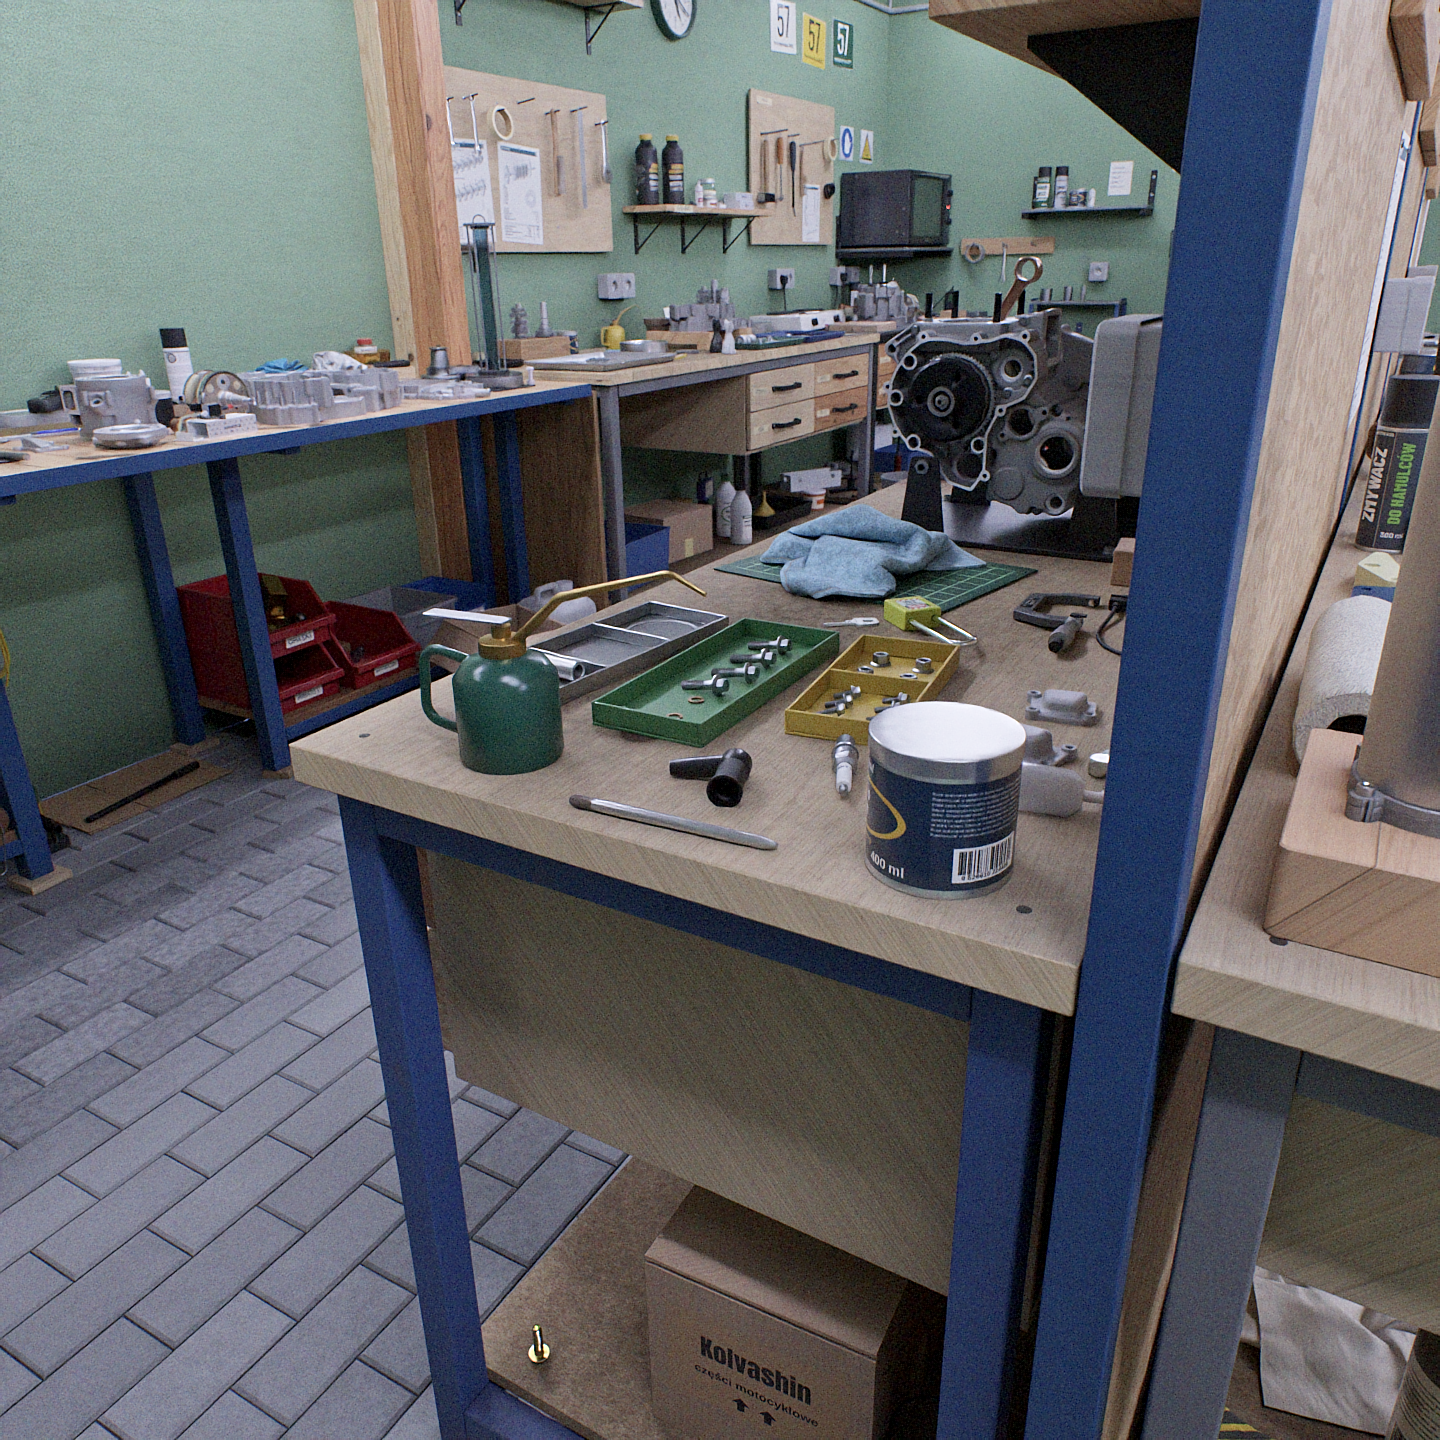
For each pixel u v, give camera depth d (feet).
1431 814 1.771
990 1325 2.324
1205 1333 2.056
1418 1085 1.706
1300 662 3.035
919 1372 3.576
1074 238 18.996
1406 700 1.768
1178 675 1.612
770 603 3.880
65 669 9.004
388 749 2.758
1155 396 1.506
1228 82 1.349
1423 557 1.709
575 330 12.710
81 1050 6.102
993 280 19.892
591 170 13.236
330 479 10.914
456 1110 5.617
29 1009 6.457
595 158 13.259
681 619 3.690
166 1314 4.546
